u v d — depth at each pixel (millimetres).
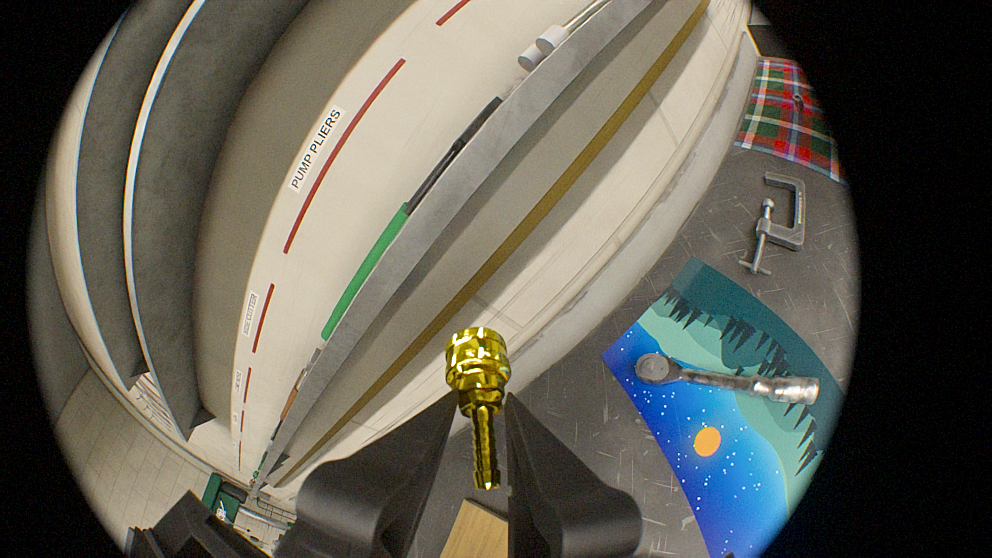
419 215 127
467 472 385
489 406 95
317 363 175
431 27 153
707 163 219
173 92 72
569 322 343
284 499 1073
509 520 58
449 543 273
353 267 269
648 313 278
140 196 97
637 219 283
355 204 236
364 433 492
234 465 697
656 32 123
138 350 313
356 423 469
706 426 133
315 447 496
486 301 332
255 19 87
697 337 195
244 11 69
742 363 125
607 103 189
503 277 315
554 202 248
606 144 234
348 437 503
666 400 195
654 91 189
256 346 321
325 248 256
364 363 343
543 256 304
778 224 106
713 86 155
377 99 188
